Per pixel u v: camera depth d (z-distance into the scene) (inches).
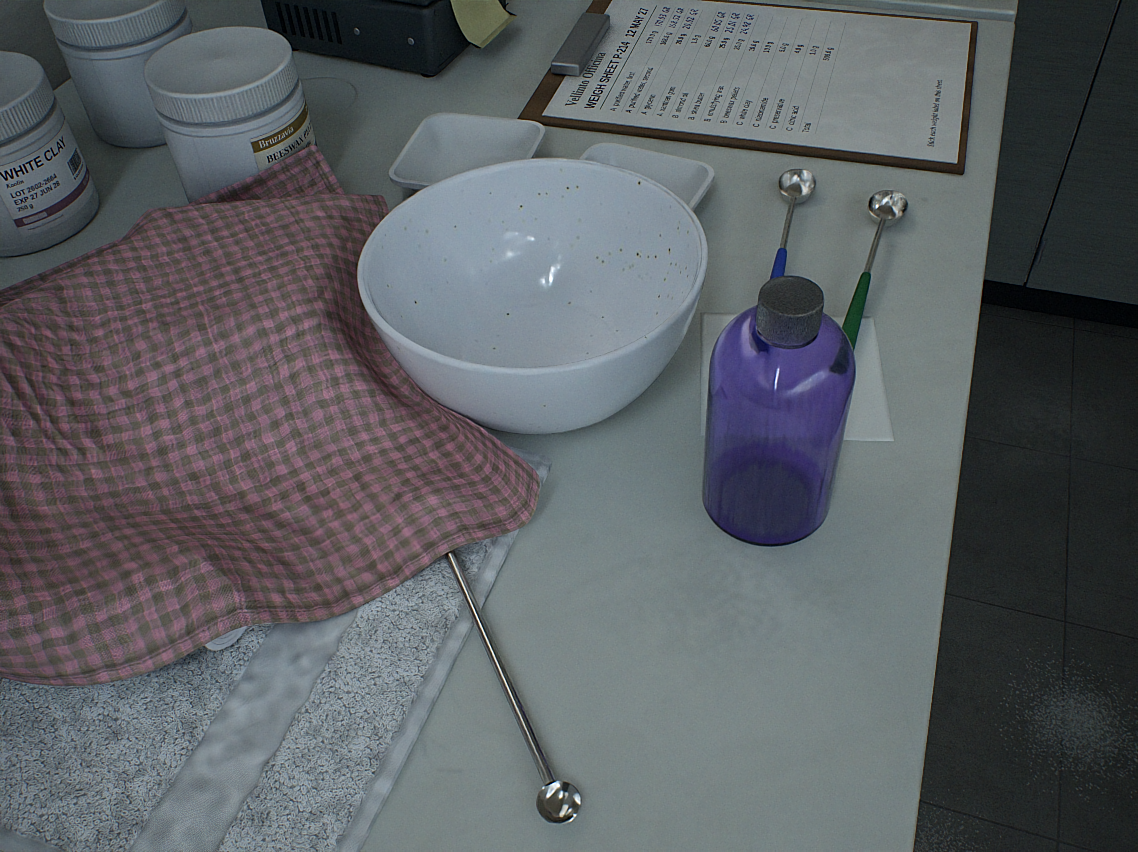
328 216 24.56
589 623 18.91
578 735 17.41
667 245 22.78
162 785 16.96
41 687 18.33
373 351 23.56
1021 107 64.45
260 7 37.31
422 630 18.76
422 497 20.42
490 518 20.26
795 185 27.92
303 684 18.12
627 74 32.31
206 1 37.87
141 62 29.25
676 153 29.45
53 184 26.92
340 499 20.88
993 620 59.41
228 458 21.15
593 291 24.35
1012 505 65.00
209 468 20.96
